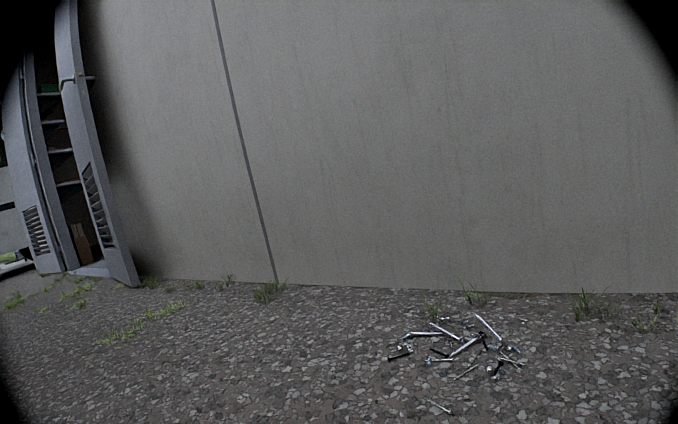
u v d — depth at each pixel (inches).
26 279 110.87
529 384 17.67
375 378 21.37
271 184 41.57
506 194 27.49
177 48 43.97
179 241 57.39
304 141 36.98
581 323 22.06
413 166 31.15
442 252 32.07
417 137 30.15
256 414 19.91
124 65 52.51
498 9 23.56
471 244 30.34
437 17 26.10
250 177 43.13
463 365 20.79
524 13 22.71
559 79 22.92
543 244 26.98
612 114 21.69
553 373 18.00
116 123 58.93
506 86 25.06
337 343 26.78
